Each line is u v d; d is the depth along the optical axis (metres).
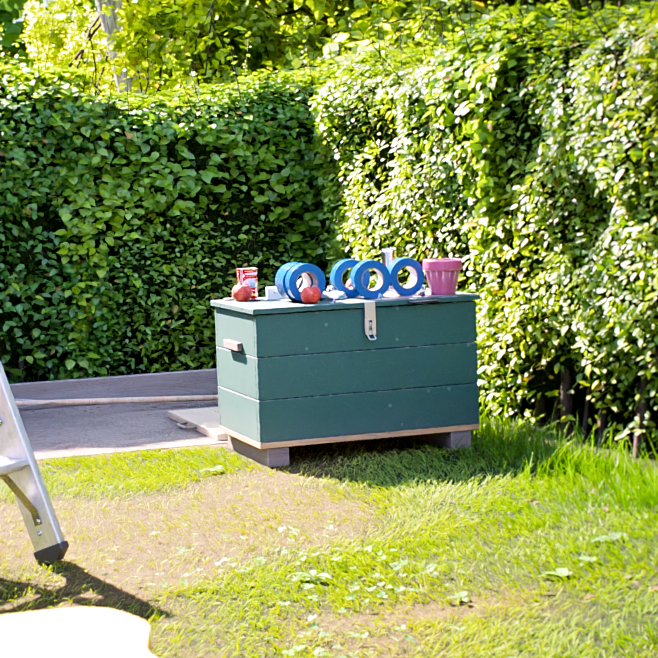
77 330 7.704
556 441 5.230
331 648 3.498
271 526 4.698
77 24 31.917
